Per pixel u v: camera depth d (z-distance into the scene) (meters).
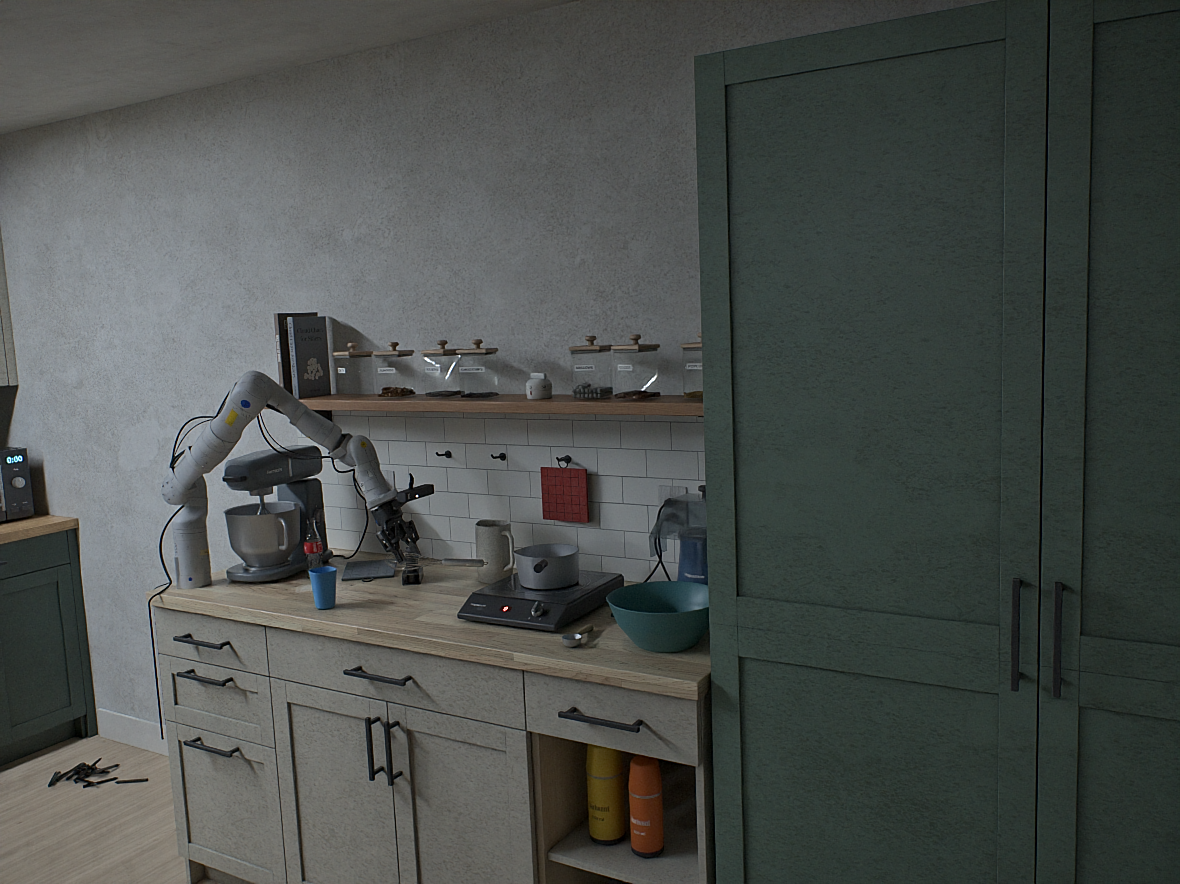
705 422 1.942
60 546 4.012
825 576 1.867
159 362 3.662
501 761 2.303
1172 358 1.537
